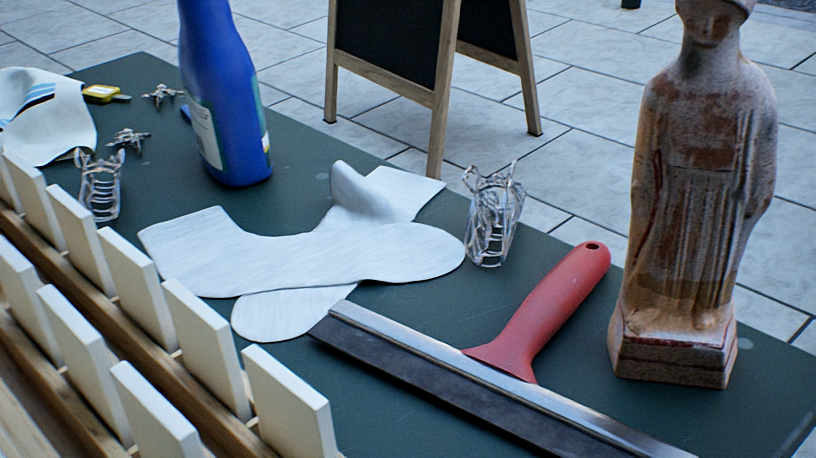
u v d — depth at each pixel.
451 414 0.466
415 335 0.508
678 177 0.411
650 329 0.466
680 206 0.417
